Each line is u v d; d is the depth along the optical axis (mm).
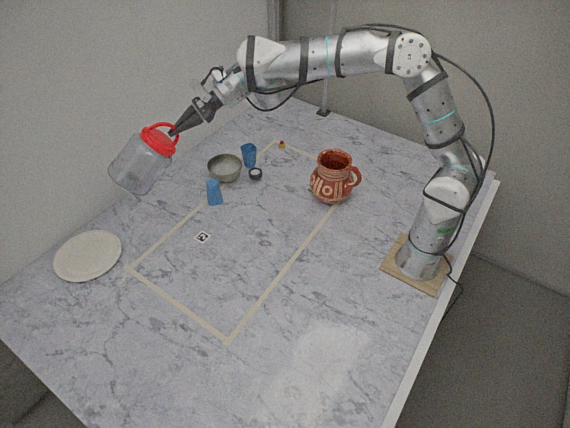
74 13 1088
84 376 1064
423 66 883
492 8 1505
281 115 1979
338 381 1065
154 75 1417
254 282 1282
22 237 1253
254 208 1518
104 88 1269
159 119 1532
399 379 1071
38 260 1331
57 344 1126
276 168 1688
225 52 1686
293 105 2048
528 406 1745
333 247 1389
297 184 1619
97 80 1235
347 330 1169
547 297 2138
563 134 1644
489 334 1982
